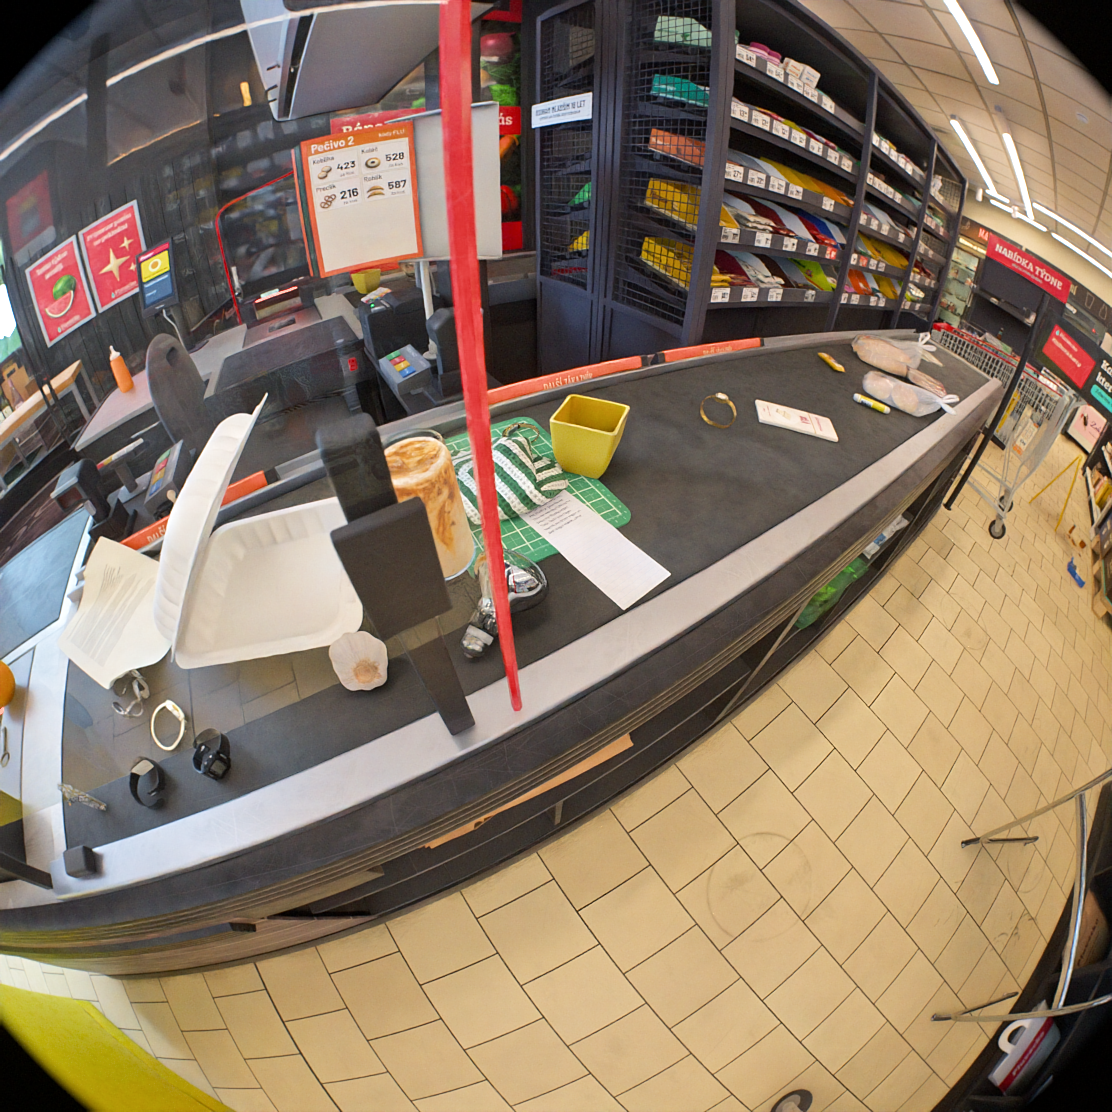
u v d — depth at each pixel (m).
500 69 1.925
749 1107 0.386
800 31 0.423
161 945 0.277
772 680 1.202
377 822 0.308
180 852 0.242
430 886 0.800
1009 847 0.721
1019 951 0.419
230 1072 0.336
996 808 0.838
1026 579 1.540
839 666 1.294
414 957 0.741
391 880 0.584
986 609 1.422
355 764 0.328
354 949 0.732
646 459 0.652
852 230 0.986
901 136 0.915
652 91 0.631
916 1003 0.477
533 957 0.763
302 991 0.616
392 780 0.321
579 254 1.282
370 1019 0.599
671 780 1.079
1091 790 0.696
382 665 0.385
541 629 0.450
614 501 0.580
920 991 0.502
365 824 0.306
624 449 0.669
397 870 0.598
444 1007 0.654
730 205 0.936
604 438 0.538
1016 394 1.393
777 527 0.528
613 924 0.821
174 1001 0.446
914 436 0.741
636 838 0.974
